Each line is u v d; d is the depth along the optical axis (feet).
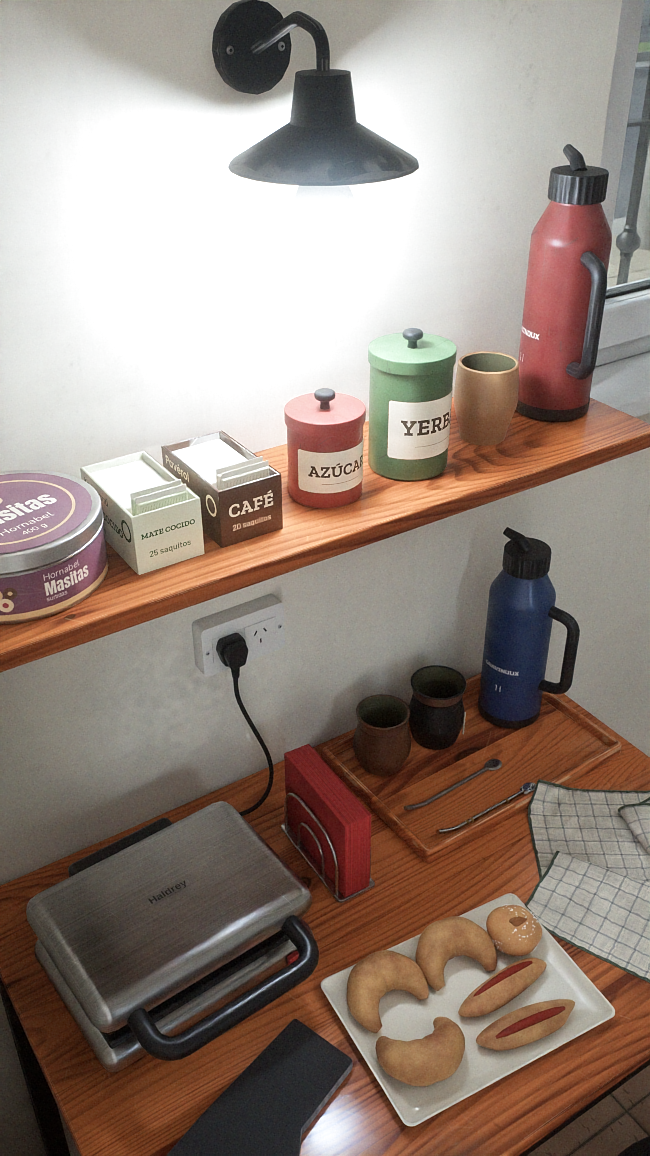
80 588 3.039
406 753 4.623
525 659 4.723
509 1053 3.554
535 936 3.831
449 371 3.550
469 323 4.230
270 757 4.586
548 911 4.067
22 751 3.977
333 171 2.826
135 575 3.190
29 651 2.913
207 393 3.693
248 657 4.297
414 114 3.633
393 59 3.490
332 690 4.815
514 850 4.341
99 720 4.119
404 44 3.486
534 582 4.561
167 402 3.620
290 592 4.374
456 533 4.786
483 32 3.634
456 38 3.586
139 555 3.159
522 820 4.485
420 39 3.511
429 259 3.965
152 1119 3.379
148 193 3.236
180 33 3.065
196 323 3.539
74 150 3.053
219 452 3.508
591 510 5.281
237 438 3.856
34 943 3.965
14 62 2.856
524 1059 3.517
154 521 3.132
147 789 4.446
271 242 3.555
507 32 3.688
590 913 4.048
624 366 5.174
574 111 4.022
